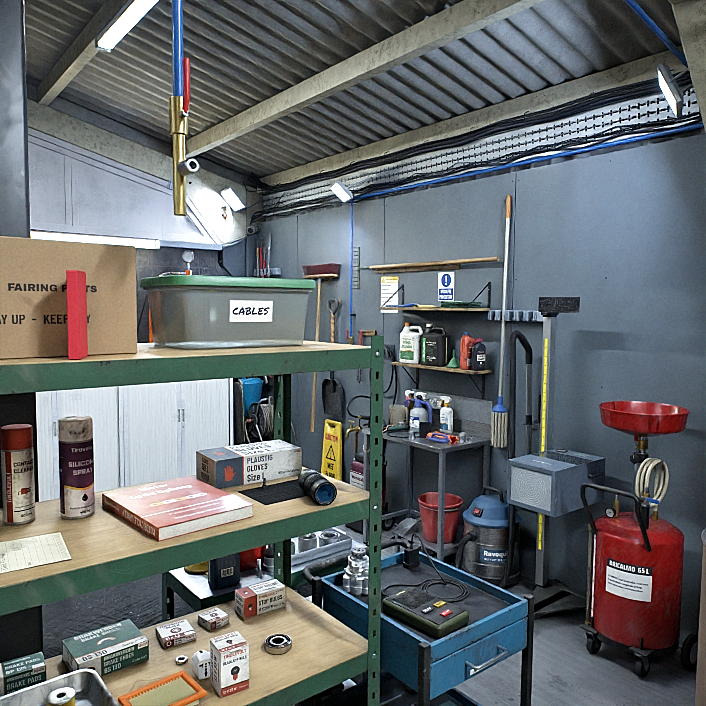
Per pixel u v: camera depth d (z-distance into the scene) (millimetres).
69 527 1195
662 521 2936
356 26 3370
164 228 5717
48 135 5051
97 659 1308
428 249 4383
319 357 1282
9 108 1392
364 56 3539
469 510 3708
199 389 5515
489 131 3896
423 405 4198
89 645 1353
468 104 3984
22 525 1203
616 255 3289
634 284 3219
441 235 4279
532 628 1649
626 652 2820
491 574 3580
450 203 4202
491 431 3881
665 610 2779
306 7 3308
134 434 5178
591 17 2948
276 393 1709
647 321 3173
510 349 3552
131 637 1387
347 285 5134
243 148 5533
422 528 3969
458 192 4142
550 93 3568
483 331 4021
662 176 3085
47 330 1050
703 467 2987
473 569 3634
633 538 2790
